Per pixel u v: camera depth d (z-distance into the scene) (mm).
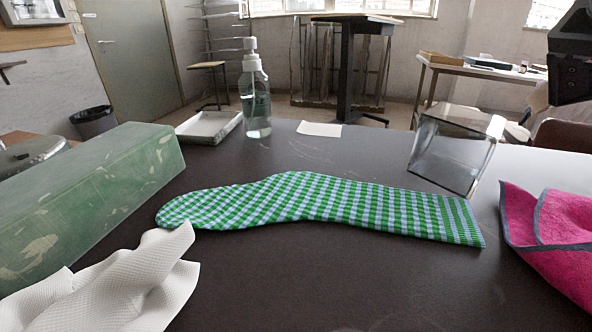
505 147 298
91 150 189
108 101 1911
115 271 99
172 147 240
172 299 116
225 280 142
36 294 100
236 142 328
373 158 280
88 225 152
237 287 138
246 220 187
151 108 2464
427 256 152
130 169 189
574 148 353
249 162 279
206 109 2850
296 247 168
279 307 126
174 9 2500
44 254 122
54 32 1350
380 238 171
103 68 1806
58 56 1421
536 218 158
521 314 106
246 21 2921
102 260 148
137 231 177
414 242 165
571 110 839
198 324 115
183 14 2666
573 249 113
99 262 146
